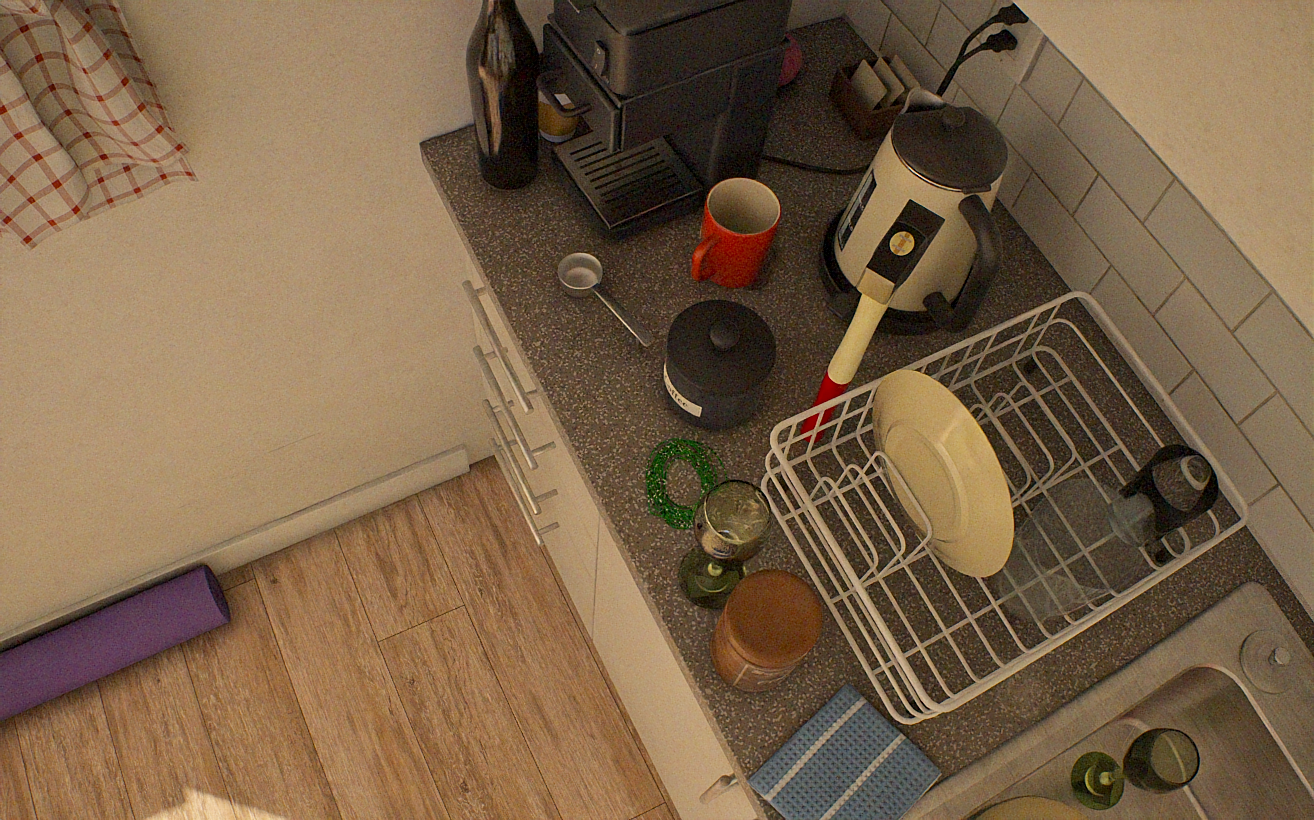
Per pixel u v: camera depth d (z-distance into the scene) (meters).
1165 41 0.517
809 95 1.246
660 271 1.098
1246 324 0.899
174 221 1.087
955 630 0.918
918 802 0.836
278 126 1.050
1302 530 0.917
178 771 1.651
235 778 1.653
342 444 1.679
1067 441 0.912
